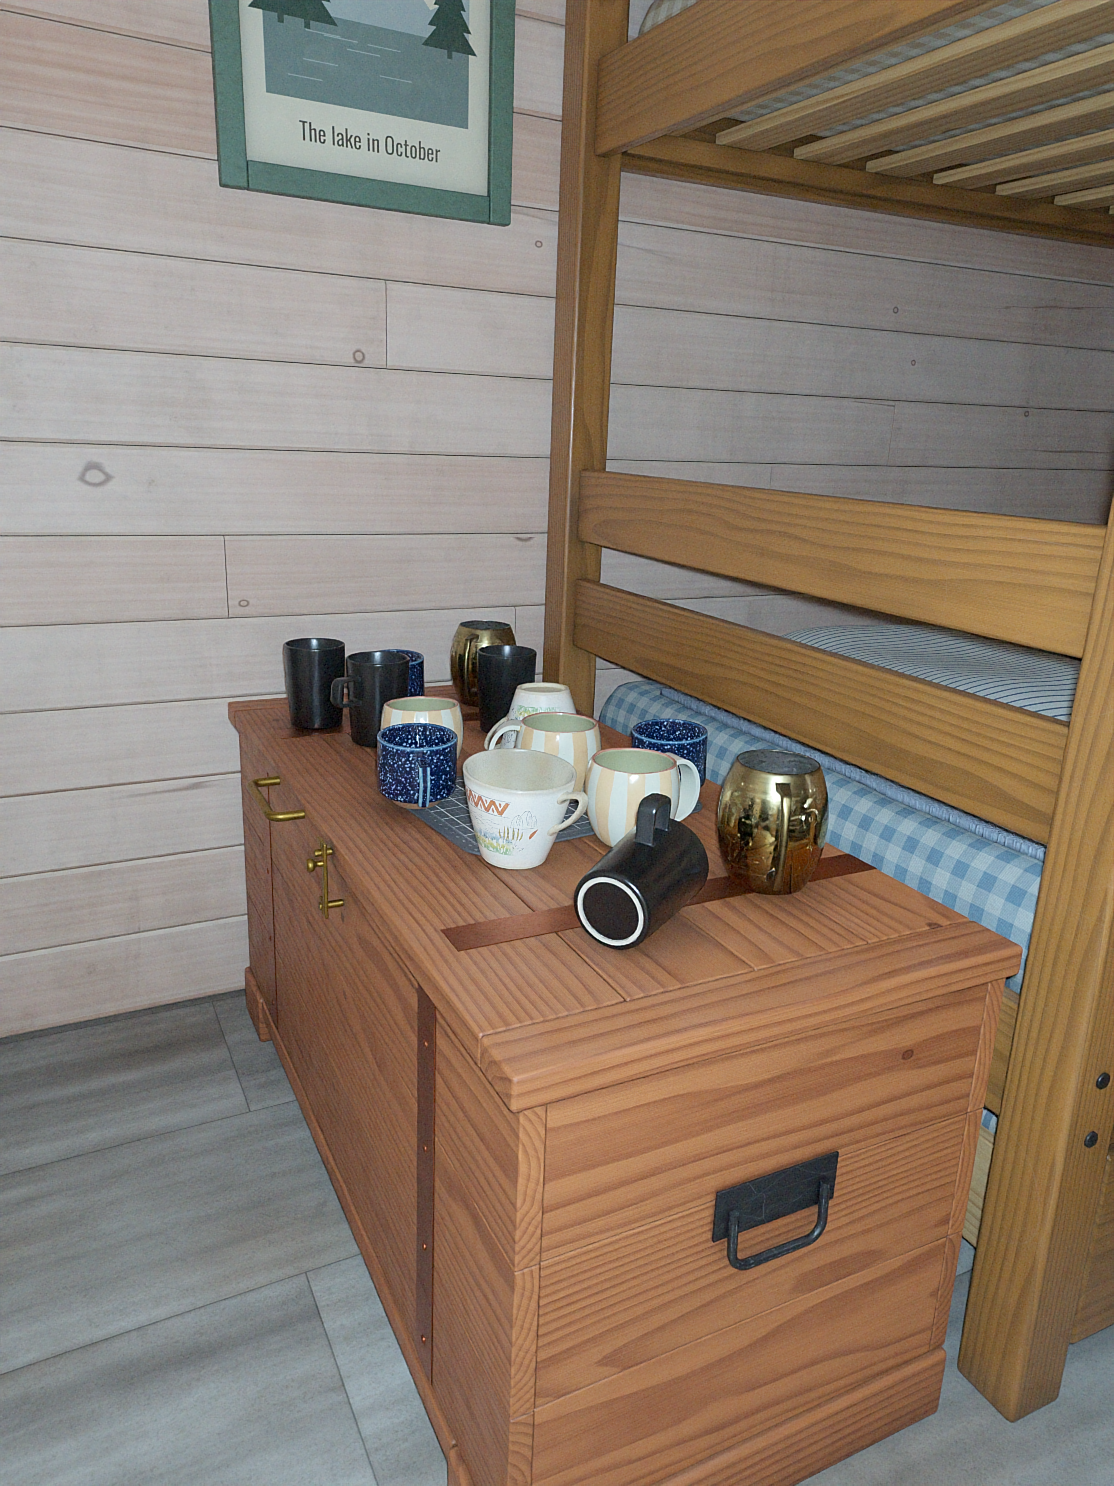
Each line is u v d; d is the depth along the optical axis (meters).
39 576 1.416
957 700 1.010
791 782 0.923
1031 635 0.930
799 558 1.194
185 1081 1.479
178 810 1.585
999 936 0.897
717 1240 0.818
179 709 1.545
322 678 1.378
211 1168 1.312
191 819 1.598
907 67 1.280
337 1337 1.082
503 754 1.033
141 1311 1.105
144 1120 1.396
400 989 0.921
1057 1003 0.920
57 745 1.483
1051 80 1.283
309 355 1.495
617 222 1.555
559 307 1.601
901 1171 0.910
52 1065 1.505
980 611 0.977
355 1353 1.064
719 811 0.970
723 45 1.233
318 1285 1.144
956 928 0.908
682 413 1.792
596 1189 0.750
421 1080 0.885
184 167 1.366
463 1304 0.844
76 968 1.581
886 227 1.878
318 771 1.241
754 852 0.937
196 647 1.532
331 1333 1.086
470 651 1.518
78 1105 1.421
